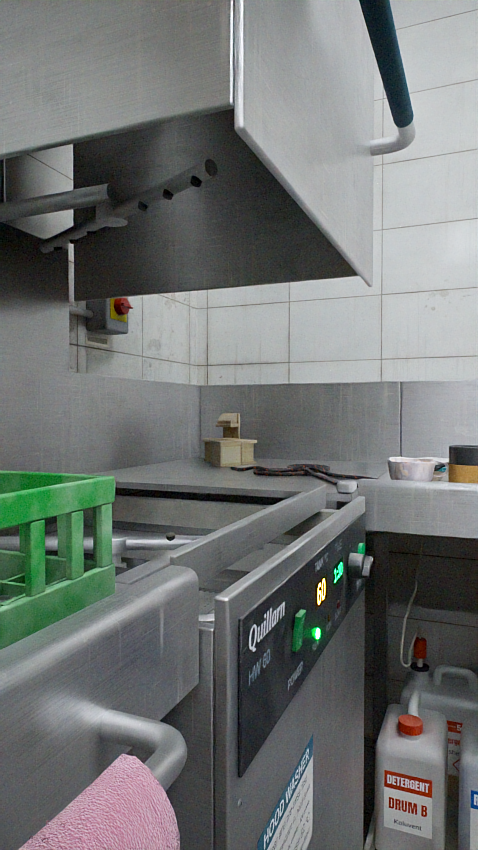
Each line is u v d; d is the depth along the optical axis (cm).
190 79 48.1
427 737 120.9
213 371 200.7
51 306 123.4
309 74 64.3
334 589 81.7
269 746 57.5
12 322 113.1
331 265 106.6
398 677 178.6
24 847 23.6
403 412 174.0
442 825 116.6
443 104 170.0
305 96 62.9
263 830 56.0
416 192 173.5
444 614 173.0
